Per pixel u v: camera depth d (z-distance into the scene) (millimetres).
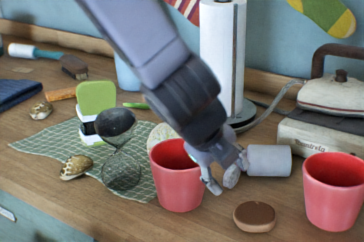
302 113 925
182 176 724
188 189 745
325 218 711
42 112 1110
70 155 956
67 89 1253
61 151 973
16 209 938
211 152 496
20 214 937
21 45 1540
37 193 838
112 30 359
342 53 878
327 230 726
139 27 366
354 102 881
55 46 1671
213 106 452
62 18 1634
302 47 1142
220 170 894
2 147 996
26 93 1239
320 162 761
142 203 803
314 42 1118
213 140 481
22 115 1142
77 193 835
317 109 915
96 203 806
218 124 463
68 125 1083
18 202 921
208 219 760
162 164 810
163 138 863
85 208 794
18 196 883
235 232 729
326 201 690
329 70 1124
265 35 1189
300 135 888
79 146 991
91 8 348
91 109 935
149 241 714
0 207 998
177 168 829
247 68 1239
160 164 805
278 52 1186
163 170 725
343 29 996
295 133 893
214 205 793
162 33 377
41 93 1269
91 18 372
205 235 724
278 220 753
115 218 767
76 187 852
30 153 969
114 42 368
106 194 830
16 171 907
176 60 396
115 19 355
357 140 837
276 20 1155
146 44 374
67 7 1596
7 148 992
